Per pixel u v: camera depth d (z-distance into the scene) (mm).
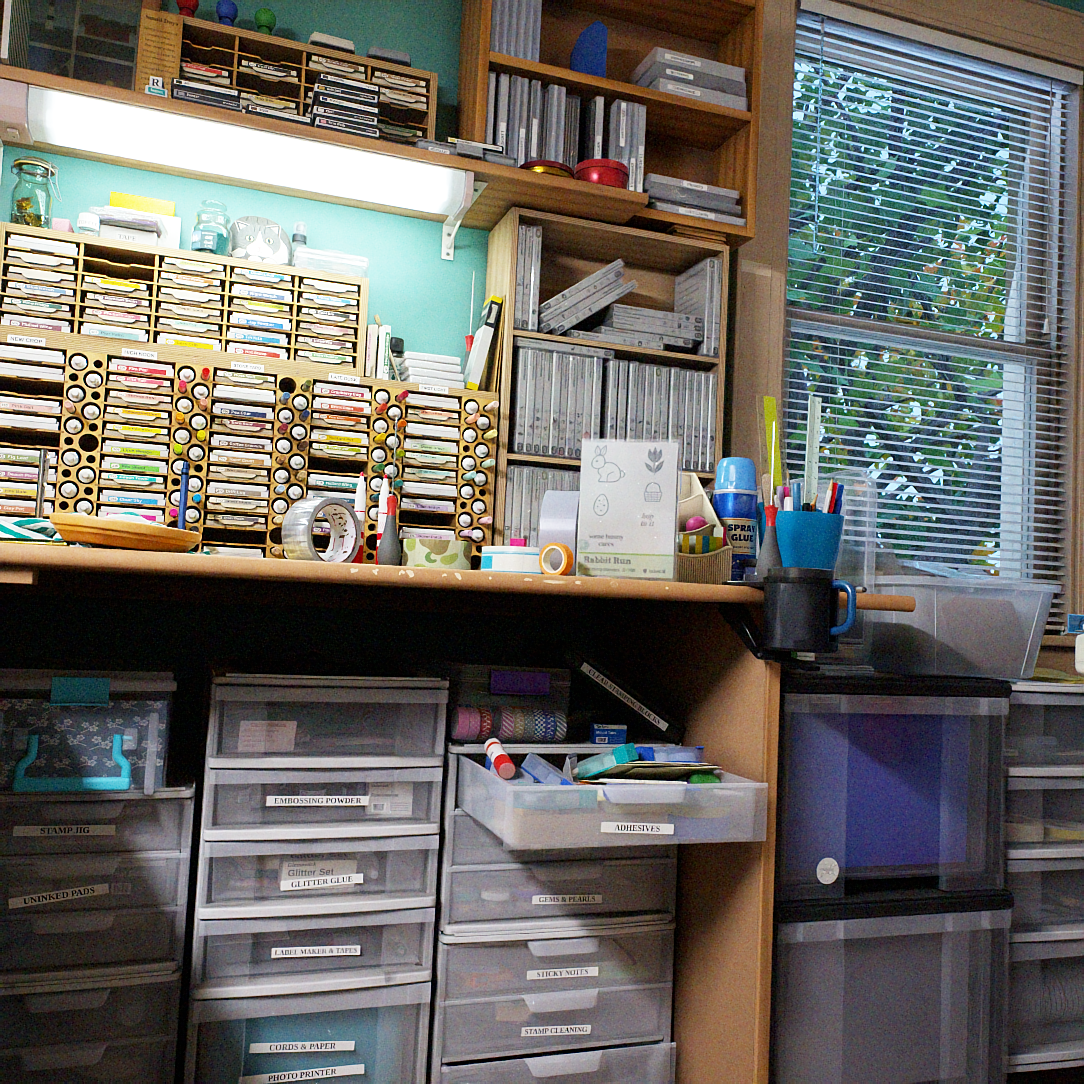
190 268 1592
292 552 1508
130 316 1564
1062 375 2405
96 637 1654
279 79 1674
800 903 1389
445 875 1422
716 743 1472
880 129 2247
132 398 1557
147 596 1661
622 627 1807
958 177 2328
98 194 1685
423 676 1476
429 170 1623
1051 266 2458
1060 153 2402
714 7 1957
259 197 1771
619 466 1358
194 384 1590
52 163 1580
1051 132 2487
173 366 1609
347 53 1710
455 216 1697
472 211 1813
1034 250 2476
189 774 1438
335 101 1581
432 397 1717
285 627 1753
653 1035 1518
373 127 1595
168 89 1591
